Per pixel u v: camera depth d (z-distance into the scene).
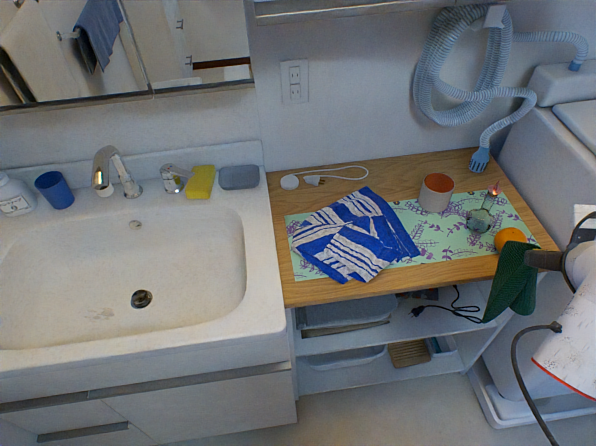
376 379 1.509
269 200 1.077
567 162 0.929
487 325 1.254
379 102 1.081
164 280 1.102
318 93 1.036
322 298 0.915
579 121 0.937
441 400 1.512
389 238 0.981
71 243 1.107
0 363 0.806
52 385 0.901
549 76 0.970
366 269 0.923
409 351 1.562
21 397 0.929
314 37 0.924
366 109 1.093
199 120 1.044
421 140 1.203
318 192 1.138
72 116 0.988
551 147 0.973
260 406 1.216
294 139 1.137
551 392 1.313
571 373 0.469
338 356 1.570
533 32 0.945
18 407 0.934
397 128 1.157
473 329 1.252
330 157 1.206
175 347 0.818
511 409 1.389
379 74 1.018
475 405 1.496
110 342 0.825
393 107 1.100
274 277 0.910
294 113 1.072
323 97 1.047
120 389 0.951
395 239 0.976
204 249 1.154
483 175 1.153
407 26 0.933
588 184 0.877
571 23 0.982
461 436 1.430
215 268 1.115
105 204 1.088
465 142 1.233
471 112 1.025
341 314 1.173
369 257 0.939
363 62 0.987
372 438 1.439
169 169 1.051
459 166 1.182
